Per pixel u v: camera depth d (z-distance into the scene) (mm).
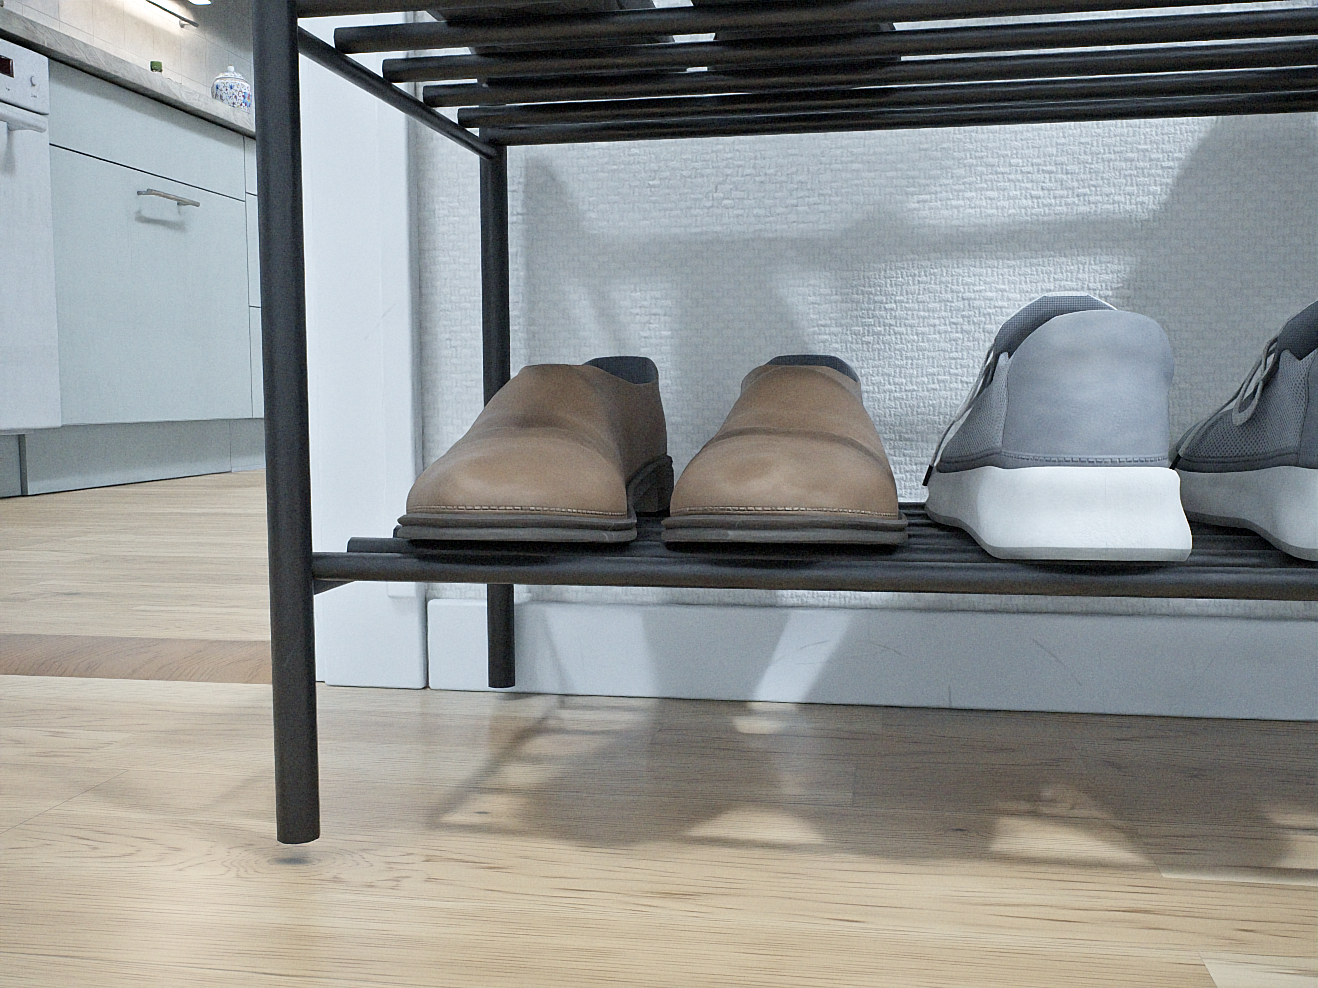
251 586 1325
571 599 843
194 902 497
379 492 848
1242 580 469
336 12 517
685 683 821
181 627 1092
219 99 3278
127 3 3737
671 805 611
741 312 808
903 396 794
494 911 487
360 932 469
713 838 565
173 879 521
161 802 620
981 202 777
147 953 452
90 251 2640
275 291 517
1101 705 776
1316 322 549
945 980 427
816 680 806
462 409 846
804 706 803
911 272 788
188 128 3003
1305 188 744
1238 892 501
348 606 858
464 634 845
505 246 800
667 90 658
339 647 862
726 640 814
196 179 3039
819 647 804
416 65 622
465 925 474
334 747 716
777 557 554
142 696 841
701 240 809
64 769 677
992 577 485
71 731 754
